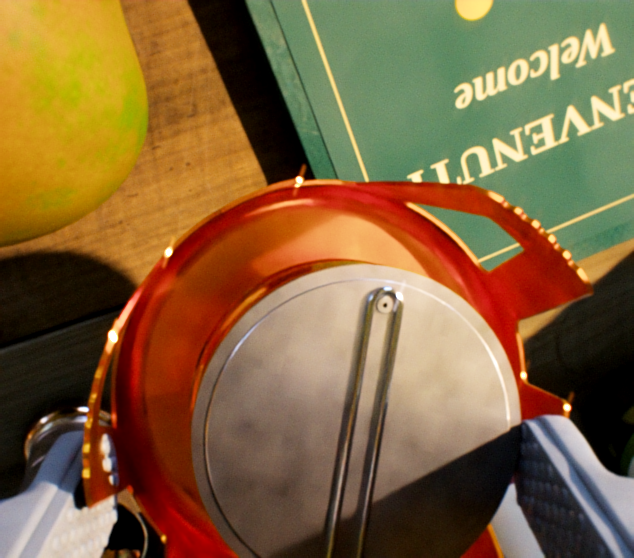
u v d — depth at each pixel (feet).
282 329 0.485
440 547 0.516
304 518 0.497
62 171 0.566
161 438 0.657
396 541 0.509
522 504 0.532
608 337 1.167
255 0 0.744
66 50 0.523
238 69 0.821
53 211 0.593
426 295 0.501
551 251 0.495
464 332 0.508
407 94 0.825
